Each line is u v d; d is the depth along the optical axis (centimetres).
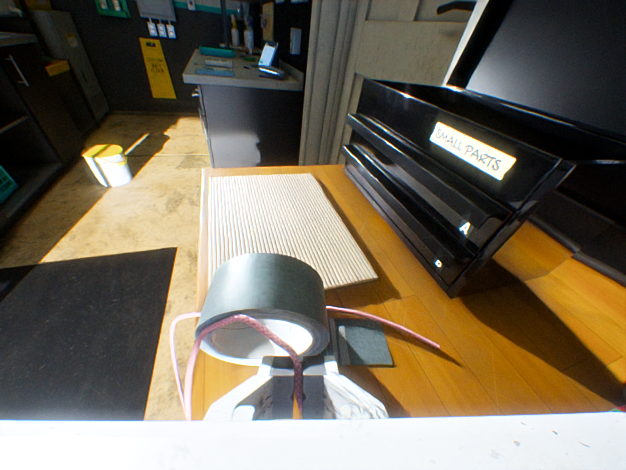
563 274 26.9
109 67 277.8
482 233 18.0
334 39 106.9
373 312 20.1
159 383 92.0
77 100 252.5
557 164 13.3
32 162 178.9
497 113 28.2
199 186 202.1
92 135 254.0
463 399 15.8
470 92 31.5
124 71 284.3
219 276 13.2
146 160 225.8
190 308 117.3
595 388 17.3
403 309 20.7
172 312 114.6
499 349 18.8
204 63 148.0
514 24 28.1
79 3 238.5
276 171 37.7
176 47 284.1
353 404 7.4
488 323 20.6
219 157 146.6
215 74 121.7
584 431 5.3
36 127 165.9
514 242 17.0
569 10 23.5
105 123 283.5
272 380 8.7
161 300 118.2
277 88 129.7
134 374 92.9
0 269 120.0
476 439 5.1
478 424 5.6
